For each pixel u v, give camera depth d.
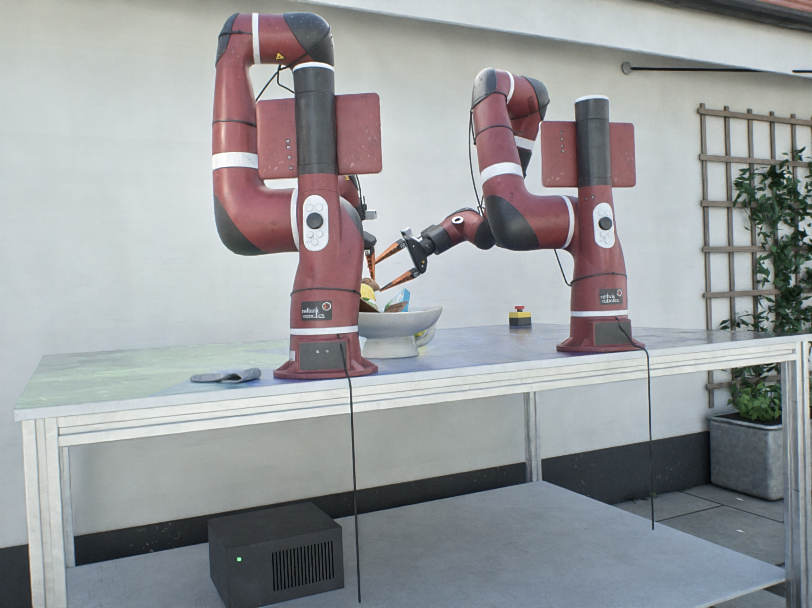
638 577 1.971
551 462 3.220
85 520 2.389
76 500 2.377
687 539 2.246
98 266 2.404
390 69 2.874
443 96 2.980
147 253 2.473
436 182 2.967
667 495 3.486
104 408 1.114
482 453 3.070
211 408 1.197
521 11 2.825
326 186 1.355
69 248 2.365
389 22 2.871
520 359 1.510
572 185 1.705
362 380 1.308
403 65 2.899
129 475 2.450
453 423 3.007
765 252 3.850
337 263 1.354
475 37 3.047
